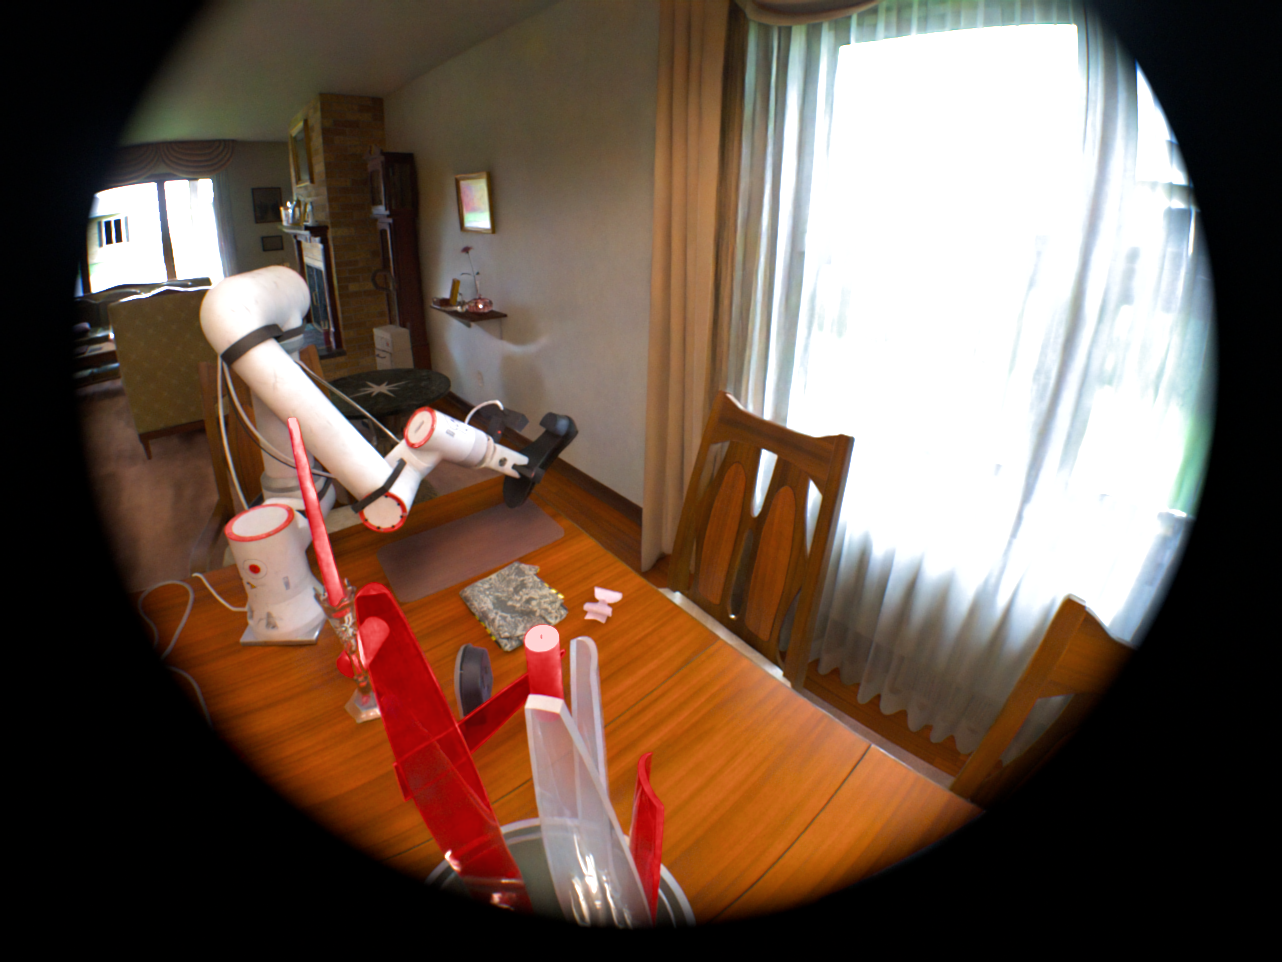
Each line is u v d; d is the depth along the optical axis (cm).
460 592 93.5
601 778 38.3
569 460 283.1
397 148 387.2
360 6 205.9
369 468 78.9
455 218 330.5
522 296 286.1
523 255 276.9
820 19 108.5
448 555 107.3
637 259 211.9
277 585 78.5
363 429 336.9
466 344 354.8
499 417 103.2
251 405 148.9
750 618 116.8
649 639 87.3
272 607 78.7
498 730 68.9
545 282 266.1
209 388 140.0
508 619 88.8
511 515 122.9
